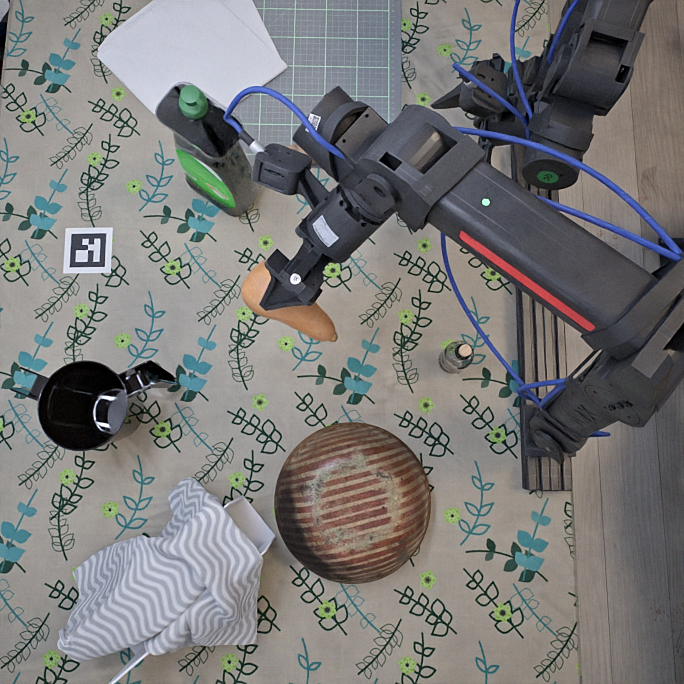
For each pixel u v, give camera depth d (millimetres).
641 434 1740
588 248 451
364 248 943
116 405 898
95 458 889
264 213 952
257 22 997
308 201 603
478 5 1014
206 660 844
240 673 841
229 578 725
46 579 861
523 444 883
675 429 1743
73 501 879
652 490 1714
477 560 867
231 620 736
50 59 995
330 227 595
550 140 688
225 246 943
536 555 869
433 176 470
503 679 841
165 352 915
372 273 937
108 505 878
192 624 722
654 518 1701
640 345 434
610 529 1696
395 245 944
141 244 943
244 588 749
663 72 1928
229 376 910
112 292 930
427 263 940
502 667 844
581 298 444
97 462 888
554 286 451
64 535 871
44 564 864
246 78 975
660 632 1652
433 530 874
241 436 895
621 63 628
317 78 988
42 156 967
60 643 723
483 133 557
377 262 940
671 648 1645
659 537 1693
